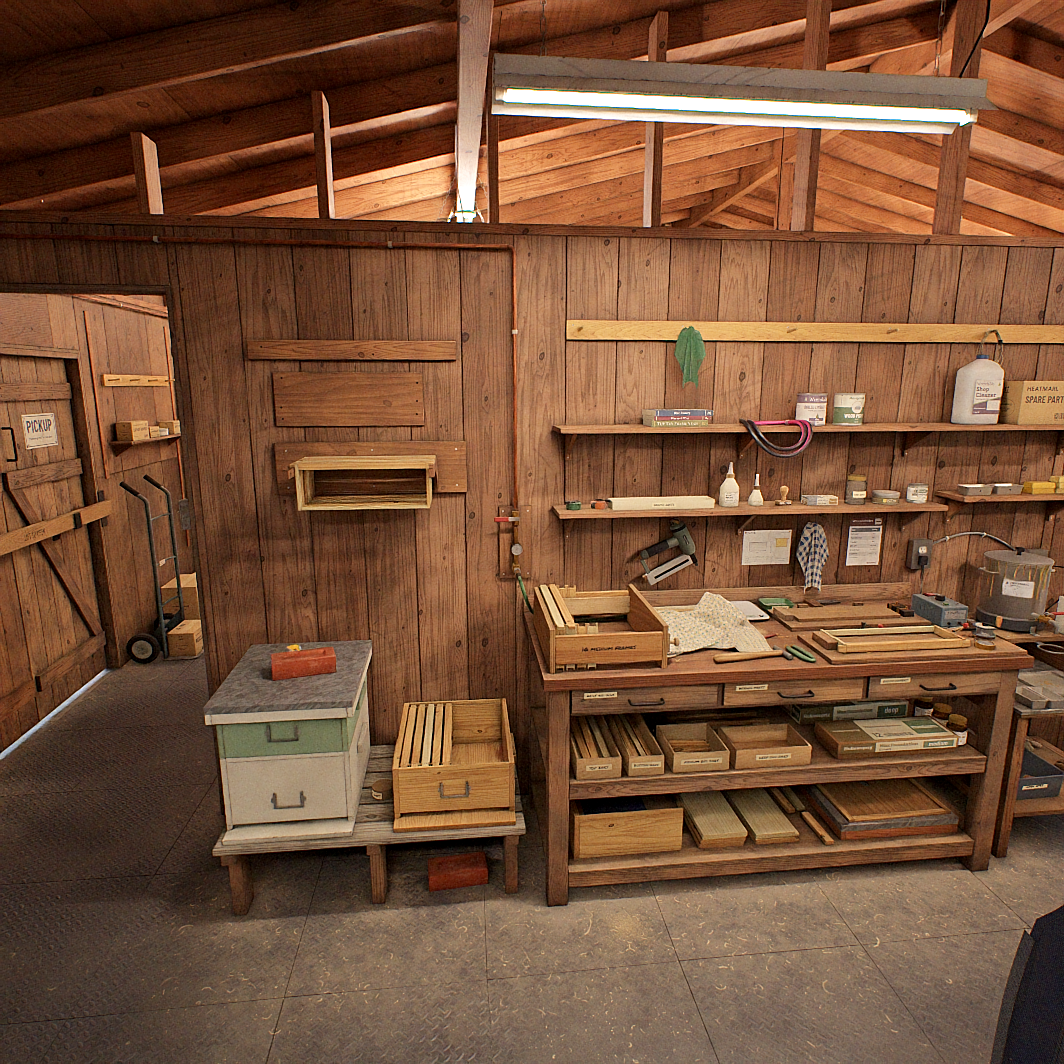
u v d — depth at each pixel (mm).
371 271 2555
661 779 2370
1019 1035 994
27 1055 1886
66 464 3992
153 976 2138
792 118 1809
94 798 3056
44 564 3800
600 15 2718
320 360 2600
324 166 2465
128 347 4669
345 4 2137
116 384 4453
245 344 2559
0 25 1899
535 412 2730
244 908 2379
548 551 2856
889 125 1846
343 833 2322
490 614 2885
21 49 2024
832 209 6310
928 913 2394
